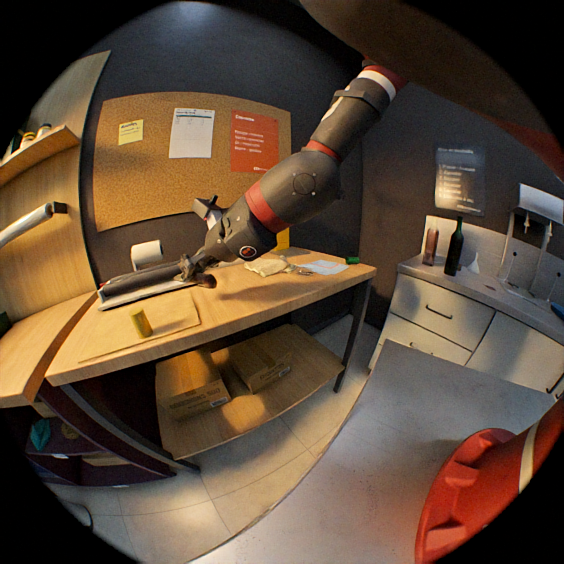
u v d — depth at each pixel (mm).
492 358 344
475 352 428
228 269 635
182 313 328
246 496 388
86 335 212
